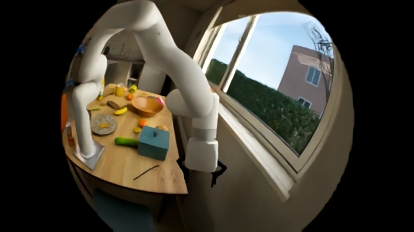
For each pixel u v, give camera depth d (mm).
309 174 232
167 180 498
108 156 424
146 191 396
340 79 195
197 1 1797
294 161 379
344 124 146
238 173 504
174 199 1073
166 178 505
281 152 448
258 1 598
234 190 491
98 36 167
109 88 997
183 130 1188
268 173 344
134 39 2286
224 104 914
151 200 935
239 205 432
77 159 252
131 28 161
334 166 150
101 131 511
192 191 836
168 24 2402
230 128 580
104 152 425
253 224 322
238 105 779
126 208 433
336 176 121
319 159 217
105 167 364
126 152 515
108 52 1981
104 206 320
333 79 241
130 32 2131
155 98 1237
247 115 690
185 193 473
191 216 755
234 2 1006
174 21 2404
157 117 954
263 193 358
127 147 547
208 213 594
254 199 381
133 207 471
